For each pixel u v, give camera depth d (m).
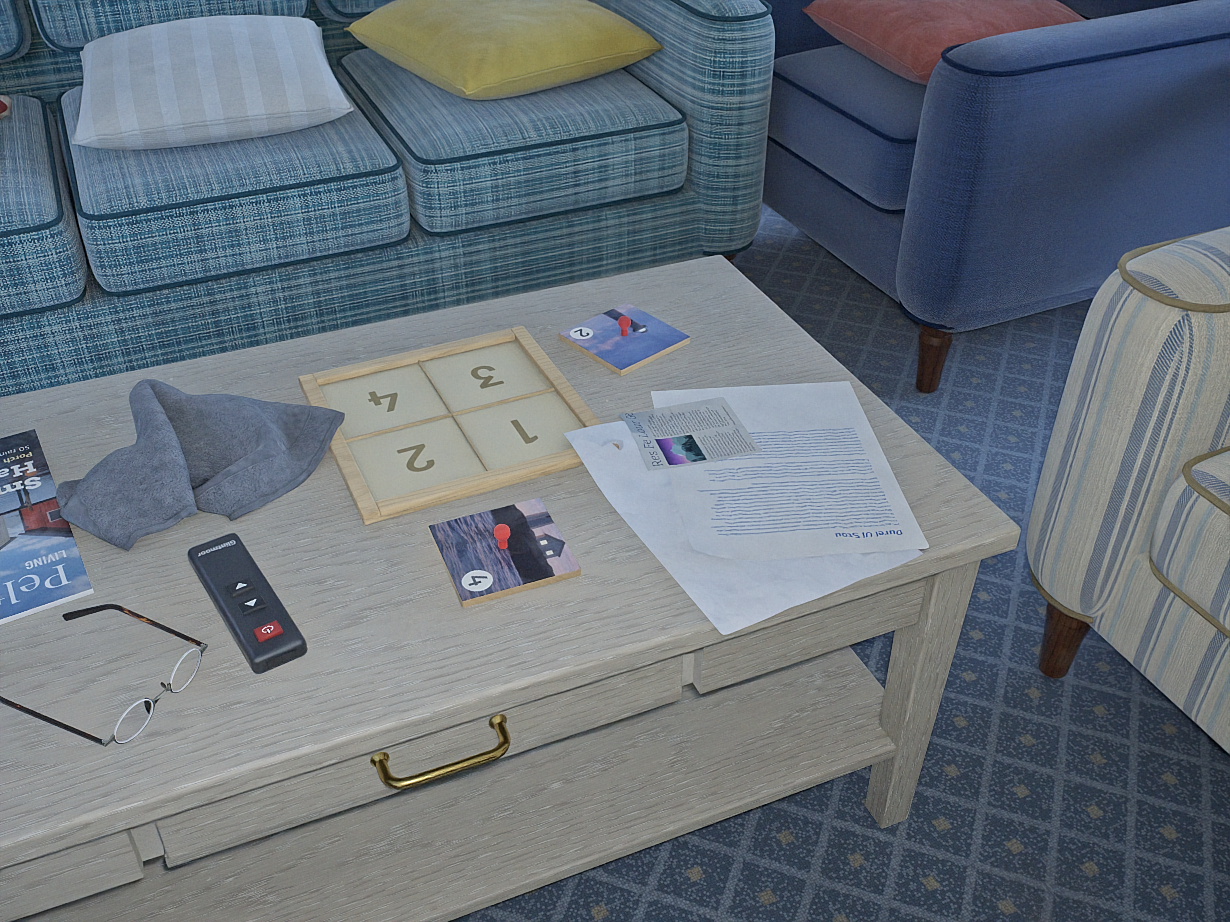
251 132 1.773
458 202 1.861
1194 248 1.189
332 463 1.146
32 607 0.975
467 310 1.390
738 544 1.047
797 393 1.247
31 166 1.753
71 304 1.709
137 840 0.916
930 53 1.885
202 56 1.769
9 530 1.055
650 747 1.253
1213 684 1.232
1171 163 1.915
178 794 0.838
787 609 0.998
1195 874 1.292
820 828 1.340
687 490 1.108
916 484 1.121
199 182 1.716
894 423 1.203
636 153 1.950
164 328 1.811
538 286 2.047
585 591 1.001
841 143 2.005
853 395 1.244
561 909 1.257
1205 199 2.006
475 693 0.909
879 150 1.915
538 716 0.993
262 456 1.100
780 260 2.474
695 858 1.308
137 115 1.704
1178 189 1.959
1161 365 1.166
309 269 1.858
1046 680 1.522
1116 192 1.894
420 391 1.240
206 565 0.998
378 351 1.315
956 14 1.935
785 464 1.143
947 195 1.799
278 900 1.106
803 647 1.095
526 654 0.941
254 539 1.055
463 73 1.839
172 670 0.927
